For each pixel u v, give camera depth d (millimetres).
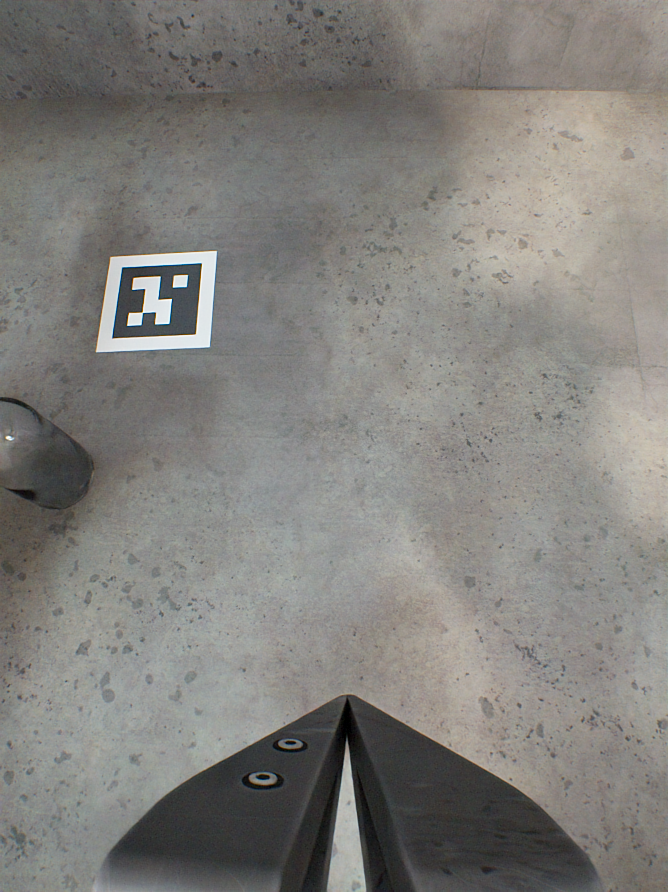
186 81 419
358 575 301
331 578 301
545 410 326
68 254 382
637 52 378
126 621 299
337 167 395
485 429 324
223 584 303
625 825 255
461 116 405
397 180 388
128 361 352
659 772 262
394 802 76
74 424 339
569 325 343
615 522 302
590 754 266
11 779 276
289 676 286
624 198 373
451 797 77
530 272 357
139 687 288
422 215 377
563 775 264
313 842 83
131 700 286
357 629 291
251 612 297
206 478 323
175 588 303
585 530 302
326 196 387
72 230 389
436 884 59
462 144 396
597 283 352
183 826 68
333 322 353
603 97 405
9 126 428
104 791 272
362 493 315
